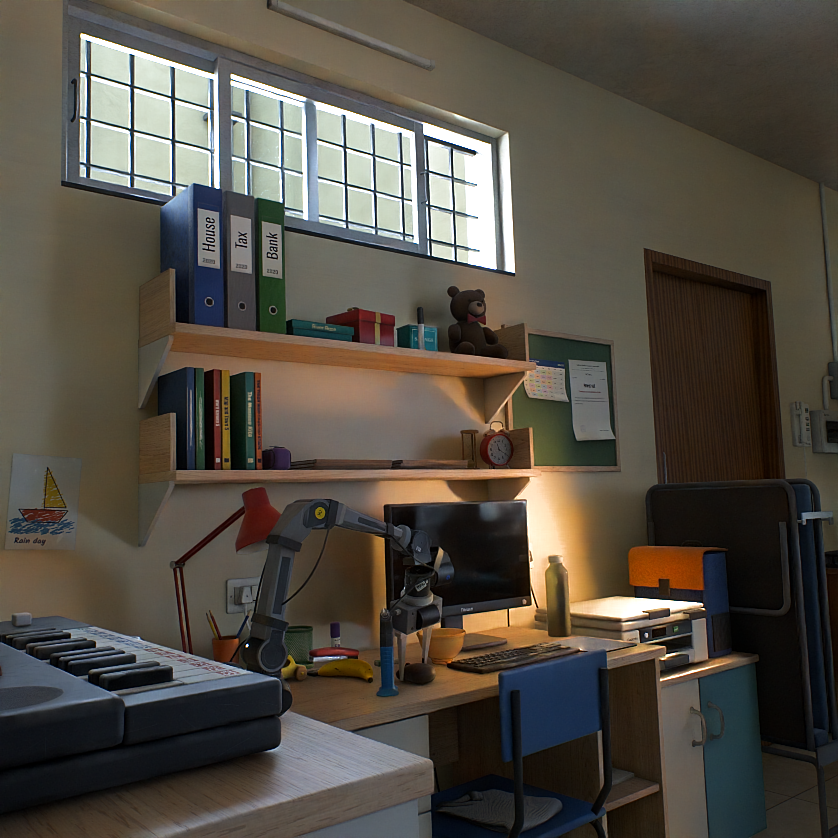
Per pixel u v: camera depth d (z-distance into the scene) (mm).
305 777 474
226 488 2154
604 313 3202
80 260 1977
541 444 2890
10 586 1815
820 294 4344
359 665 1943
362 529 1770
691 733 2483
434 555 1867
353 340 2243
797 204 4281
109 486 1968
